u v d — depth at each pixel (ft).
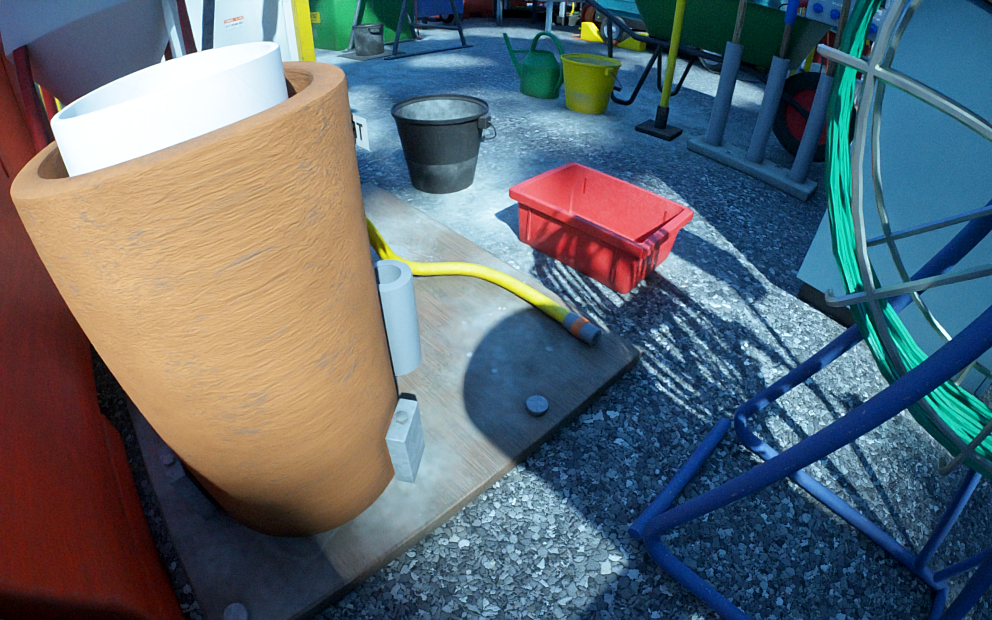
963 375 0.985
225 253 0.859
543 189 3.325
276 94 0.972
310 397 1.247
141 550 1.452
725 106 4.523
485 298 2.760
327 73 1.069
